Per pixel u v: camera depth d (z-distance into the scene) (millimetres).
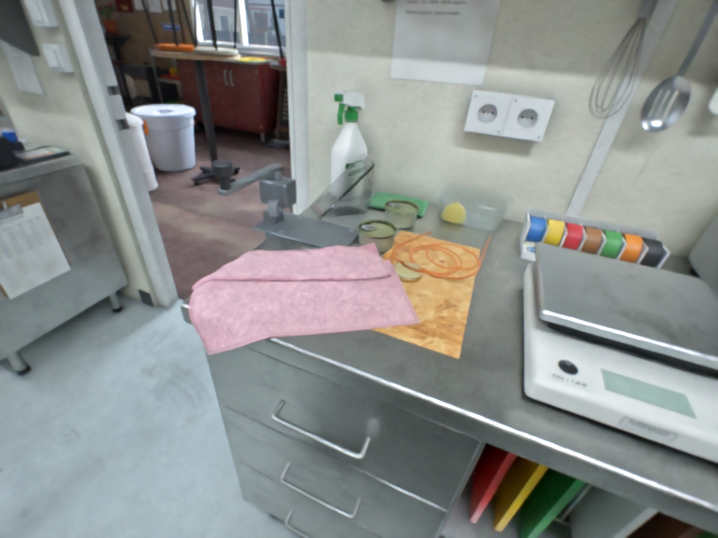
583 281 497
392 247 708
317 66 863
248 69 3911
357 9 768
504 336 513
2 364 1437
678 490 345
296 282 590
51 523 998
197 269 2072
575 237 690
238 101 4163
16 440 1186
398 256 681
